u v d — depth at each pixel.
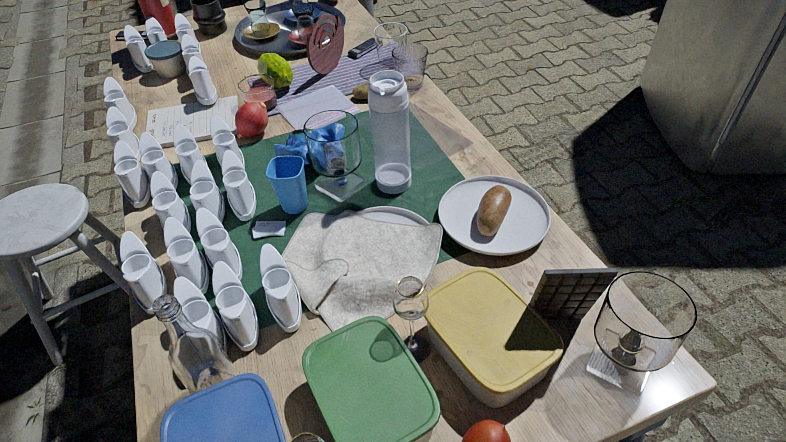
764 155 2.003
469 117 2.504
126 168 1.040
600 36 2.988
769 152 1.992
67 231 1.457
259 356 0.774
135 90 1.335
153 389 0.747
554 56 2.864
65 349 1.716
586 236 1.930
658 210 2.004
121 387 1.601
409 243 0.900
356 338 0.707
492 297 0.743
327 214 0.979
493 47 2.973
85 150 2.485
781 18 1.645
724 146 1.985
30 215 1.506
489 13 3.280
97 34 3.352
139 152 1.126
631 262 1.833
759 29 1.679
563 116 2.469
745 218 1.951
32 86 2.929
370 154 1.100
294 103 1.249
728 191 2.055
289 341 0.789
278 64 1.244
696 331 1.631
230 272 0.792
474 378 0.661
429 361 0.753
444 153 1.089
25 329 1.770
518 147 2.326
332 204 0.997
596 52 2.865
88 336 1.739
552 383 0.720
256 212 0.993
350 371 0.673
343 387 0.658
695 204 2.008
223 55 1.446
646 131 2.351
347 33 1.502
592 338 0.766
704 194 2.050
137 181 1.000
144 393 0.744
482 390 0.675
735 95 1.832
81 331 1.755
